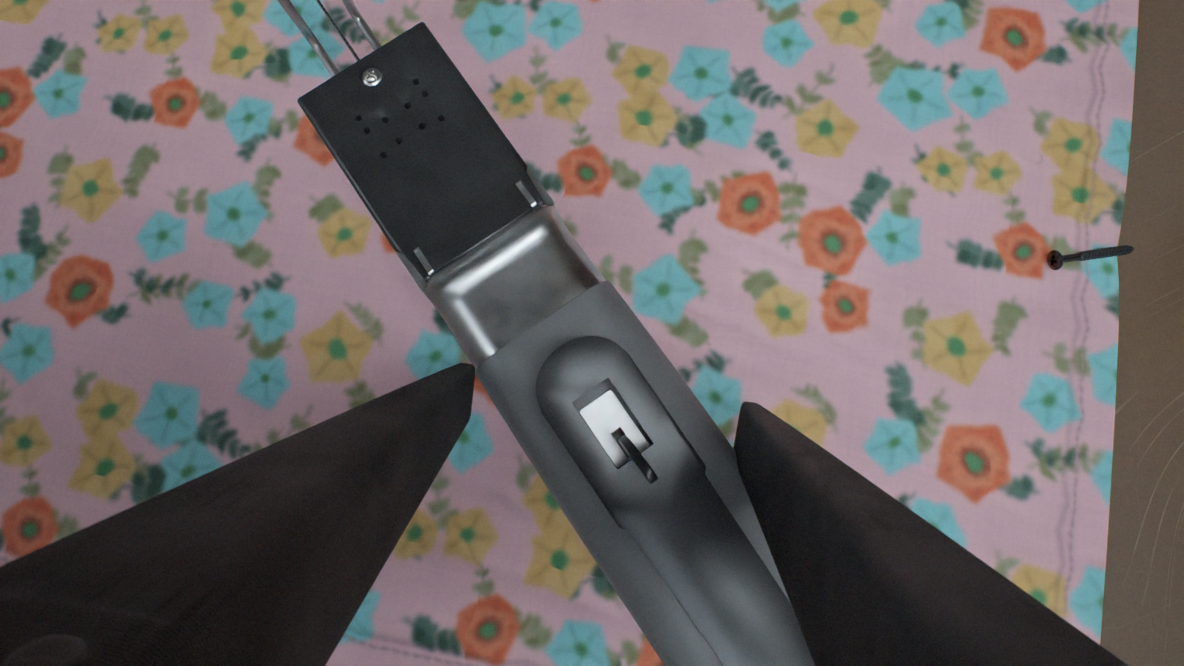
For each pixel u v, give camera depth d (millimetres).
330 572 78
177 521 67
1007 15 214
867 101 209
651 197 205
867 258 200
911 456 190
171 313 202
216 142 211
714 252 202
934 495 187
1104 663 63
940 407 192
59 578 55
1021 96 209
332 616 81
